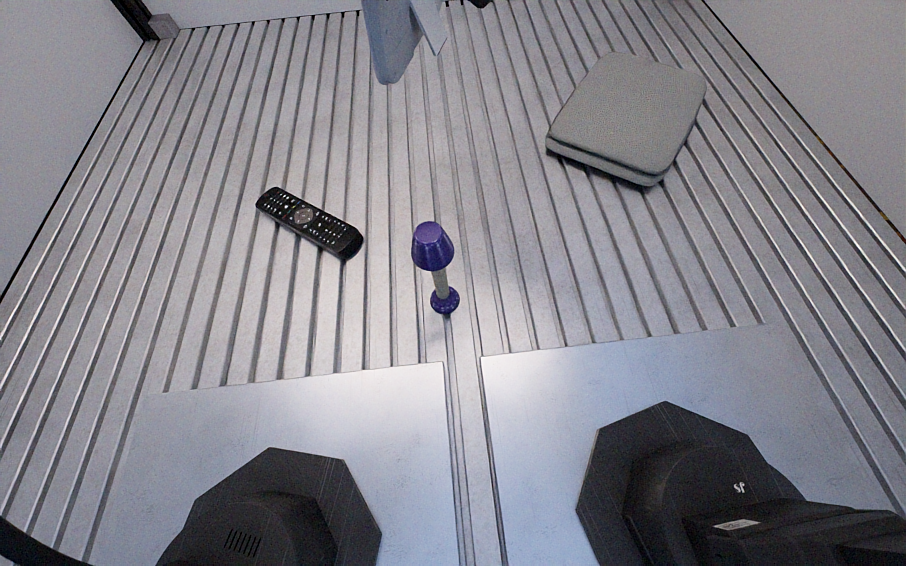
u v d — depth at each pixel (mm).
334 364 444
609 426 374
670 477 288
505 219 537
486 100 667
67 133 630
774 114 614
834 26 544
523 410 394
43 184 583
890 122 490
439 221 554
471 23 793
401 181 581
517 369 416
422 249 328
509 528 344
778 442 368
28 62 581
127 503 369
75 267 530
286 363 446
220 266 520
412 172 606
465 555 349
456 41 762
